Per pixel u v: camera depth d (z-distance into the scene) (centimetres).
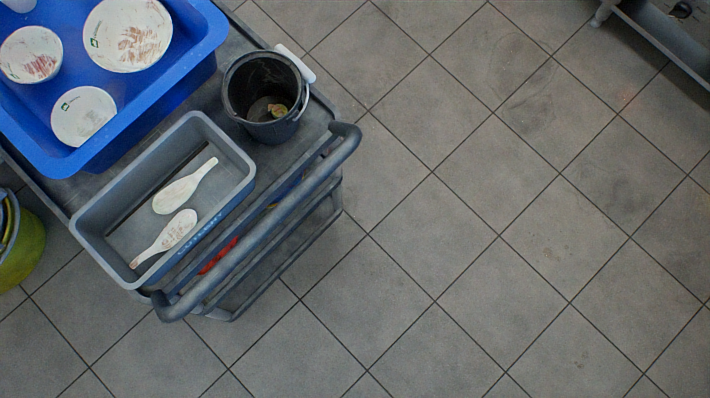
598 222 197.3
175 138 103.7
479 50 211.7
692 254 195.0
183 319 188.9
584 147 203.4
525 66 210.4
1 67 108.6
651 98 207.8
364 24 213.8
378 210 197.7
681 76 209.9
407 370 185.8
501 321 189.5
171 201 108.3
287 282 191.9
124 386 184.0
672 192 199.9
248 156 100.8
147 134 112.1
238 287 174.0
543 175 201.0
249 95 110.1
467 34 213.1
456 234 196.0
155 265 96.3
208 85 114.6
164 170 108.5
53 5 117.8
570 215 197.8
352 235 195.7
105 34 112.7
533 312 190.2
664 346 188.0
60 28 116.6
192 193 108.1
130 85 113.9
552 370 186.1
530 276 192.9
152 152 101.2
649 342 188.3
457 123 205.1
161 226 107.6
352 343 187.6
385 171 200.9
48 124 111.9
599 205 198.7
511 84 208.7
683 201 199.2
